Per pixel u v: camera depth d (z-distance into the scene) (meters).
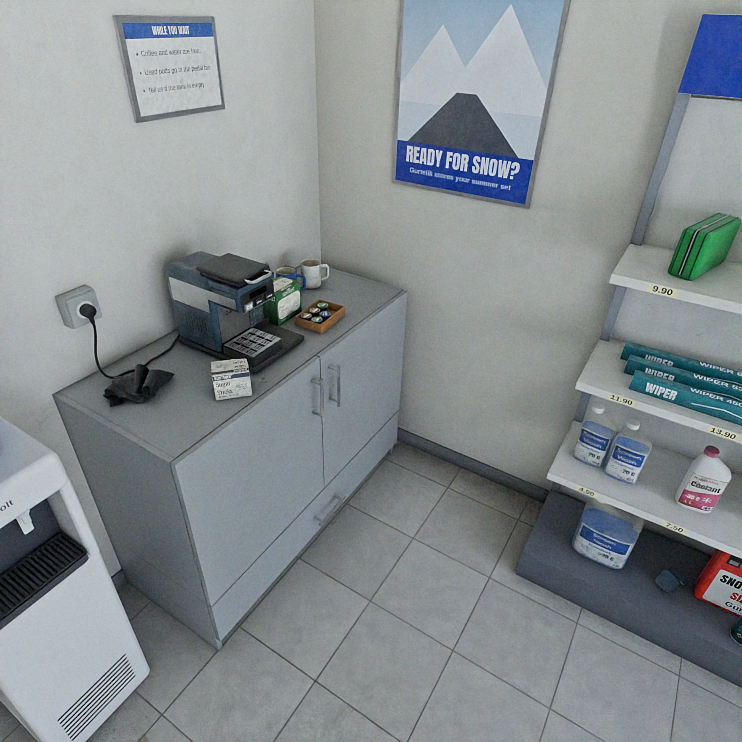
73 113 1.280
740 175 1.404
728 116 1.360
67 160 1.304
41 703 1.330
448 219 1.943
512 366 2.095
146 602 1.903
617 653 1.794
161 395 1.477
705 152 1.421
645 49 1.405
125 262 1.533
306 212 2.172
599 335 1.844
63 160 1.296
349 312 1.908
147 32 1.356
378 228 2.126
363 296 2.017
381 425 2.289
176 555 1.542
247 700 1.643
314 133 2.056
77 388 1.494
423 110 1.788
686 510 1.648
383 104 1.868
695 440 1.812
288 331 1.743
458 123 1.746
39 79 1.195
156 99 1.437
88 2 1.230
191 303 1.564
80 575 1.302
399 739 1.566
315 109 2.016
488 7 1.542
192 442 1.322
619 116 1.507
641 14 1.375
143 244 1.565
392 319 2.033
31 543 1.279
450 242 1.983
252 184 1.862
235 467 1.468
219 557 1.546
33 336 1.374
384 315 1.961
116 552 1.858
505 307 1.988
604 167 1.589
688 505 1.643
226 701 1.639
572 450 1.862
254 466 1.548
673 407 1.491
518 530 2.210
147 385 1.421
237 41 1.615
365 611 1.896
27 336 1.361
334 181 2.133
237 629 1.829
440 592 1.965
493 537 2.177
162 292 1.681
